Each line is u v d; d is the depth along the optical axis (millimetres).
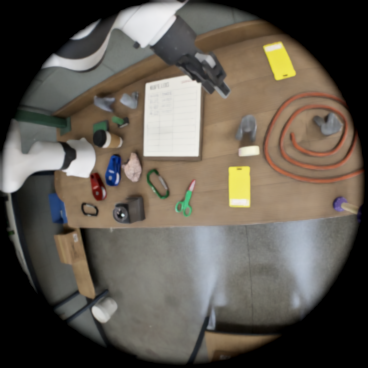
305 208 422
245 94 459
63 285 1852
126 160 637
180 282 1591
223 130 492
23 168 436
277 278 1245
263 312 1299
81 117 724
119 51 450
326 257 1092
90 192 730
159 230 1635
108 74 549
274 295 1259
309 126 403
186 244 1534
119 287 1931
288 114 421
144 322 1835
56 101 632
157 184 592
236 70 461
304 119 406
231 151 488
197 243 1491
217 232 1413
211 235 1435
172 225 582
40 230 1738
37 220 1724
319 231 1110
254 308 1329
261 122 450
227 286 1412
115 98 638
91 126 700
